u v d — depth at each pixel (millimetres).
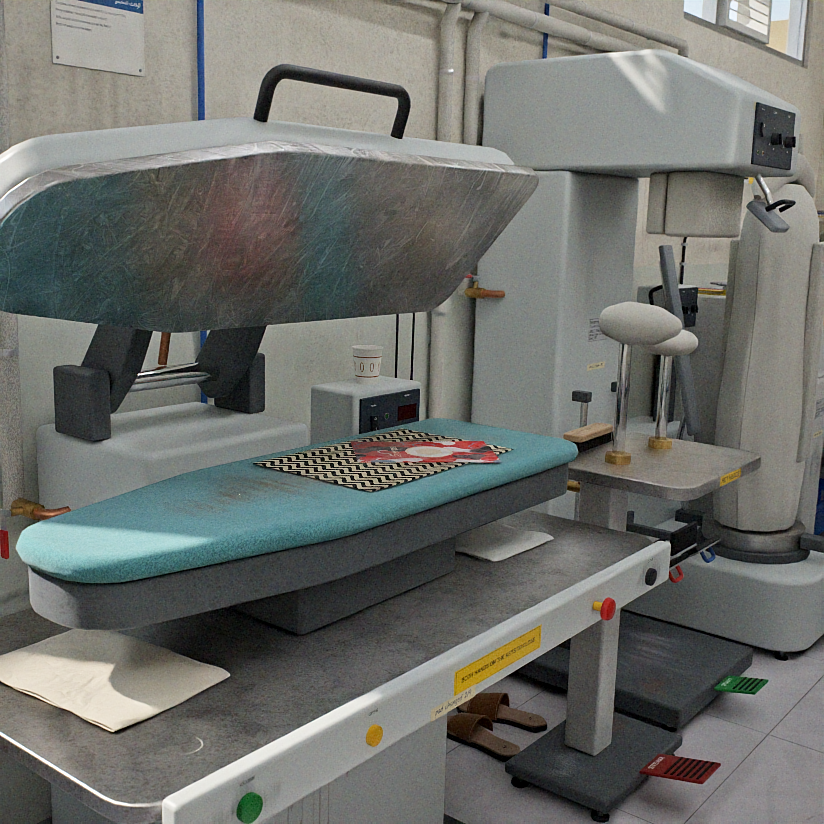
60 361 2005
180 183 1383
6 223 1250
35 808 2102
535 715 2798
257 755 1186
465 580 1811
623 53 2630
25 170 1273
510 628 1581
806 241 3225
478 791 2455
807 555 3417
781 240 3183
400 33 2660
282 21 2336
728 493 3381
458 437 2032
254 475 1691
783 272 3202
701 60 4110
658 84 2577
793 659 3261
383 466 1763
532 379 2924
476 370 3043
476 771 2544
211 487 1609
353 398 2227
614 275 3053
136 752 1204
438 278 2101
